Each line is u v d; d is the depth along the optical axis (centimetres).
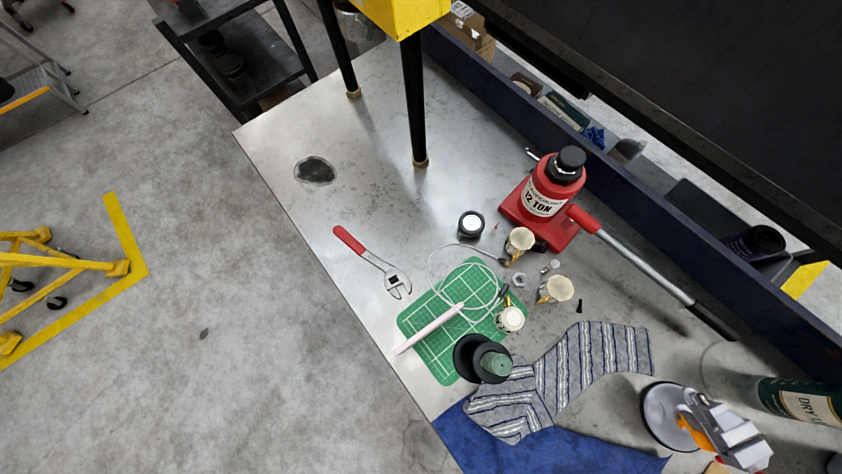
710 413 43.7
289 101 86.4
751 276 51.7
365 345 146.4
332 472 128.5
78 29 251.9
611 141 154.1
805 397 46.5
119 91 221.7
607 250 64.9
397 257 67.3
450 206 71.1
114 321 158.6
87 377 149.1
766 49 56.5
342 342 147.6
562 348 57.7
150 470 133.0
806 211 66.4
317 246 69.5
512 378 55.3
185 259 169.1
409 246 68.1
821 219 65.2
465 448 53.5
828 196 62.0
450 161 75.7
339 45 70.9
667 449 51.7
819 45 51.3
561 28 85.7
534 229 64.8
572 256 64.9
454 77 85.4
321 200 73.9
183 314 157.7
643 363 55.9
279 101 174.4
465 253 66.7
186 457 133.9
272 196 180.6
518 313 54.8
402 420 133.9
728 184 80.0
